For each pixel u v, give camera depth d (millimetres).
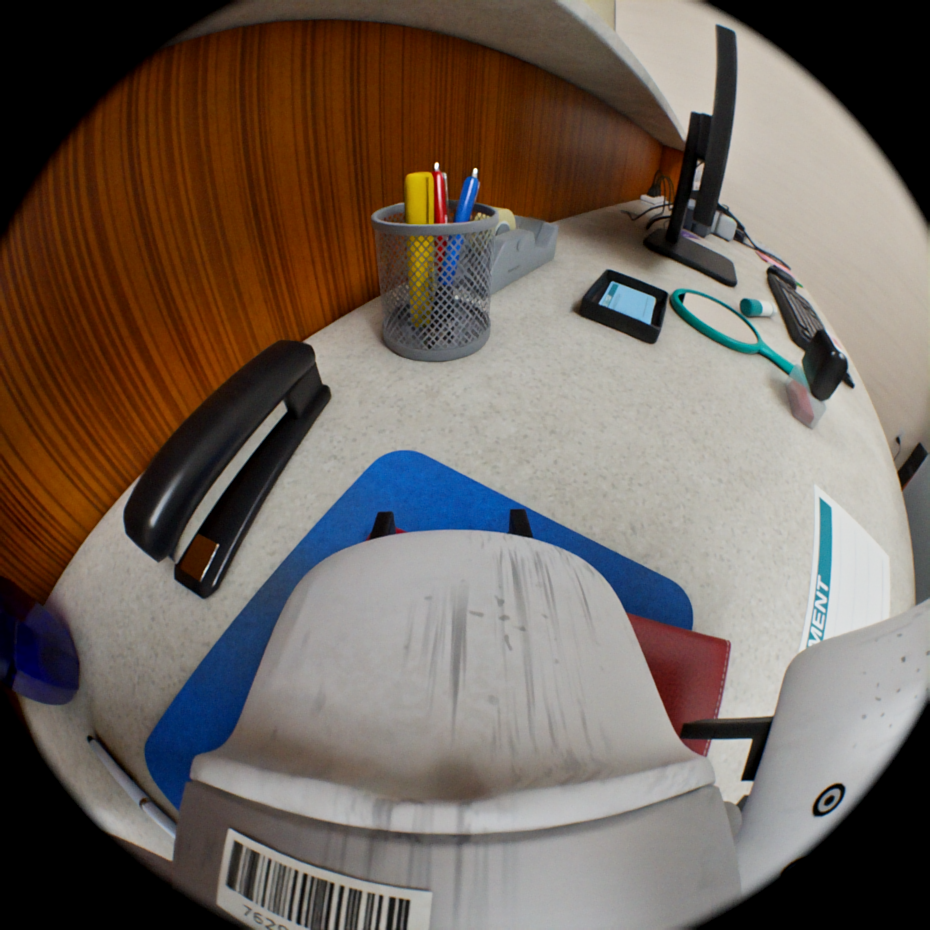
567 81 306
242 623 129
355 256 266
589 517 175
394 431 206
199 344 188
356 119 173
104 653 101
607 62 172
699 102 661
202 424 131
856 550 150
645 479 190
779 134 516
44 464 101
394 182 246
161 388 175
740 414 232
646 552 162
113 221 85
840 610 126
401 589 52
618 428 214
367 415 213
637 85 227
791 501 181
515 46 175
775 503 180
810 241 784
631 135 611
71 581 120
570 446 203
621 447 204
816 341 207
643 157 783
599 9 449
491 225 186
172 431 197
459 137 263
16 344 56
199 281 164
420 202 188
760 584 147
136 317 136
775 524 170
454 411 217
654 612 140
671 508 178
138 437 171
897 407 786
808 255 837
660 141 841
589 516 175
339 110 157
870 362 842
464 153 284
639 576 151
